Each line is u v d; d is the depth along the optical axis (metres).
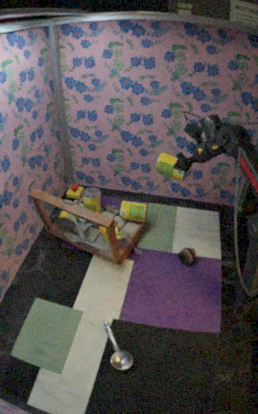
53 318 0.762
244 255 0.959
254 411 0.887
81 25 0.796
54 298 0.823
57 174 1.170
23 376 0.586
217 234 1.055
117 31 0.793
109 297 0.835
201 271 0.911
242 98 0.854
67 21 0.766
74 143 1.170
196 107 0.931
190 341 0.697
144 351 0.678
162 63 0.846
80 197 1.208
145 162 1.155
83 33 0.818
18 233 0.894
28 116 0.839
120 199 1.242
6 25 0.535
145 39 0.796
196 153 0.751
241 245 1.002
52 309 0.789
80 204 1.135
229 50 0.746
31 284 0.864
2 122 0.700
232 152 0.611
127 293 0.847
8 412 0.354
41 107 0.914
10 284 0.856
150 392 0.570
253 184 0.583
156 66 0.860
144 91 0.938
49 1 4.035
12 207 0.837
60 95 0.990
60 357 0.654
